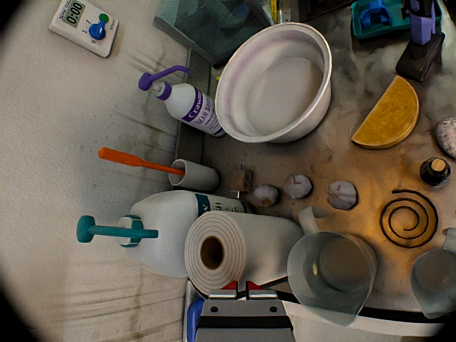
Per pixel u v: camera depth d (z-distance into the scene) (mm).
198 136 668
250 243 282
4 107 330
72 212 405
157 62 598
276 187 500
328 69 373
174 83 638
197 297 552
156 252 339
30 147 361
